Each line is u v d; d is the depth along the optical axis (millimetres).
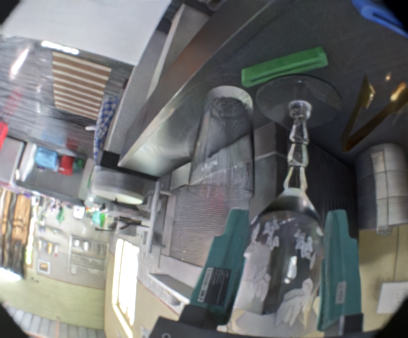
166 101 318
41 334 2013
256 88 254
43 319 2523
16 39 913
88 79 1458
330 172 350
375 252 396
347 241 91
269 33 171
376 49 143
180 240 434
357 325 52
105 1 149
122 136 751
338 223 103
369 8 92
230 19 198
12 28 147
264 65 206
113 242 3486
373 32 126
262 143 300
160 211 574
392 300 282
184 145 445
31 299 2597
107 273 3594
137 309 1751
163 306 1313
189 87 269
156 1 154
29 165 2858
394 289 293
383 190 282
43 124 2277
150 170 643
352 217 378
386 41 127
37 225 3161
